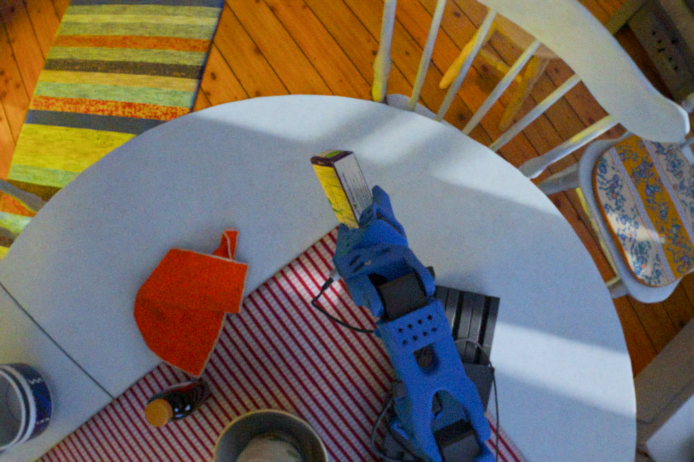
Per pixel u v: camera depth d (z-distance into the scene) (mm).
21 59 1538
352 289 352
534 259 643
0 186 728
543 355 619
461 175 665
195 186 663
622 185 958
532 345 621
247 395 610
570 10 538
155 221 655
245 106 685
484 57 1375
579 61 589
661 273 921
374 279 365
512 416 604
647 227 940
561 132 1471
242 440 583
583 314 628
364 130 678
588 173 983
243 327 626
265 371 616
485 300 598
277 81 1501
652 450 849
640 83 530
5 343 621
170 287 620
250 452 481
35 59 1536
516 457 591
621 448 590
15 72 1528
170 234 651
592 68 579
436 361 334
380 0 1560
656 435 855
